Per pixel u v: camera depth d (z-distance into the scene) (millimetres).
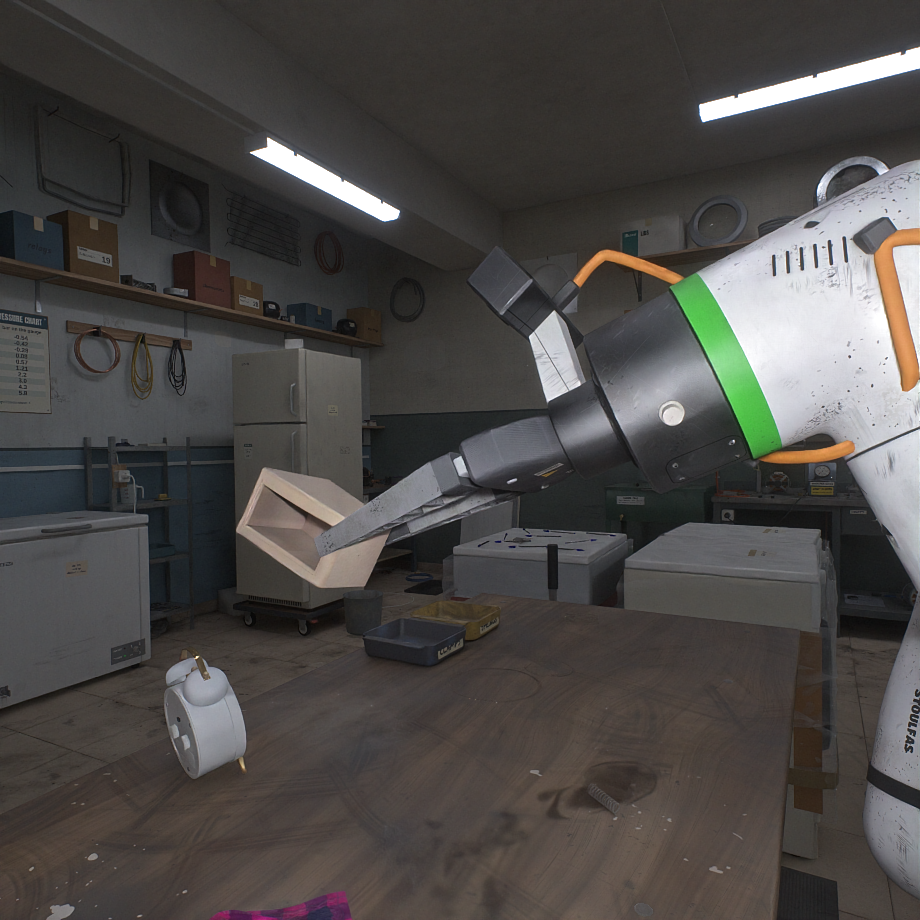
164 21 2846
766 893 542
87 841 624
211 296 4607
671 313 327
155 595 4506
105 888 558
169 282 4591
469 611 1359
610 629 1298
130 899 544
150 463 4460
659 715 889
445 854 594
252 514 446
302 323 5467
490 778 726
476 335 6026
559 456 356
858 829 2100
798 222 319
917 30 3392
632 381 324
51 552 3241
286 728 861
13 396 3712
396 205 4422
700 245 4892
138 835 632
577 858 587
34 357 3808
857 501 4012
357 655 1154
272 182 4039
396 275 6429
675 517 4610
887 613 4006
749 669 1066
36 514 3827
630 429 326
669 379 317
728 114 4019
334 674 1060
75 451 4021
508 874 566
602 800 664
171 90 2978
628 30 3328
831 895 1796
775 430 318
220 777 737
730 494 4495
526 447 346
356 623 4247
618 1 3113
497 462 339
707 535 2694
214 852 603
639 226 4996
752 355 302
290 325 5266
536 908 526
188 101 3101
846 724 2864
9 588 3078
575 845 606
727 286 314
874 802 618
